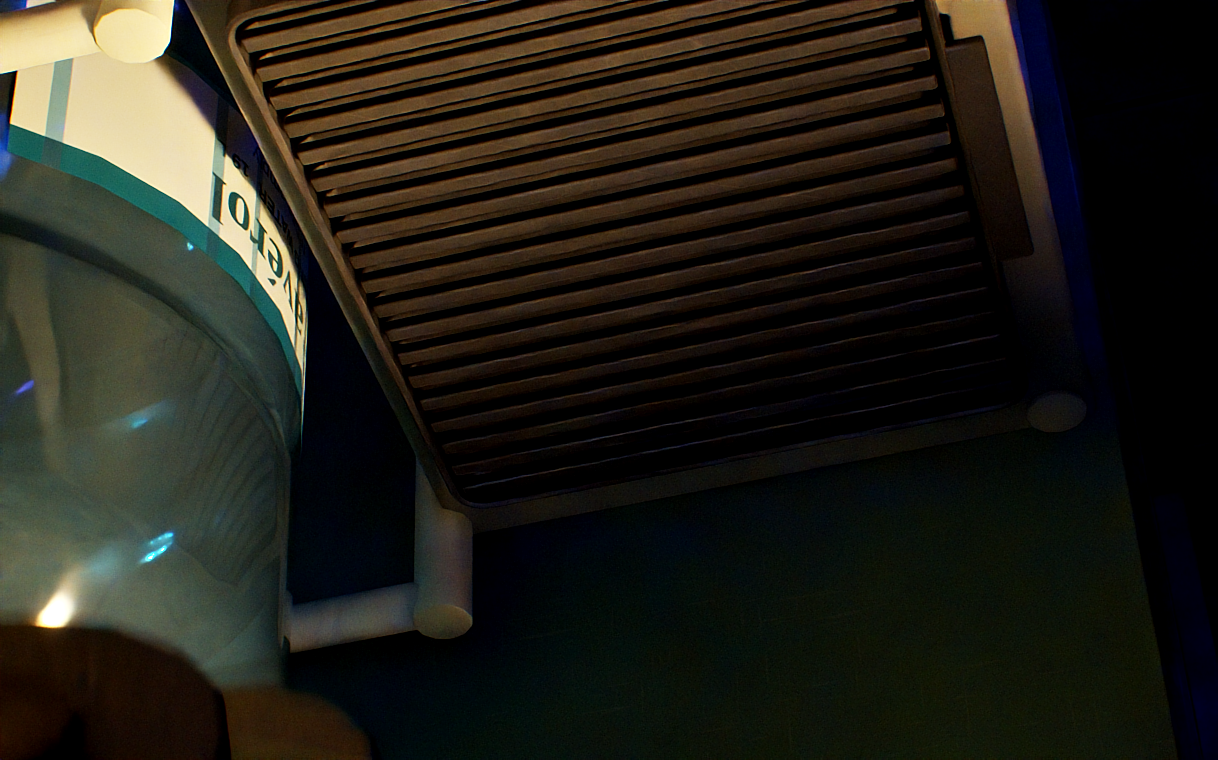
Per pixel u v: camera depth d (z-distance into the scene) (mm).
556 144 965
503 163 956
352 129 958
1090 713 1031
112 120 955
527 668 1108
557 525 1148
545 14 906
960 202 991
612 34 913
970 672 1055
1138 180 1680
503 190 967
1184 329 1776
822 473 1129
